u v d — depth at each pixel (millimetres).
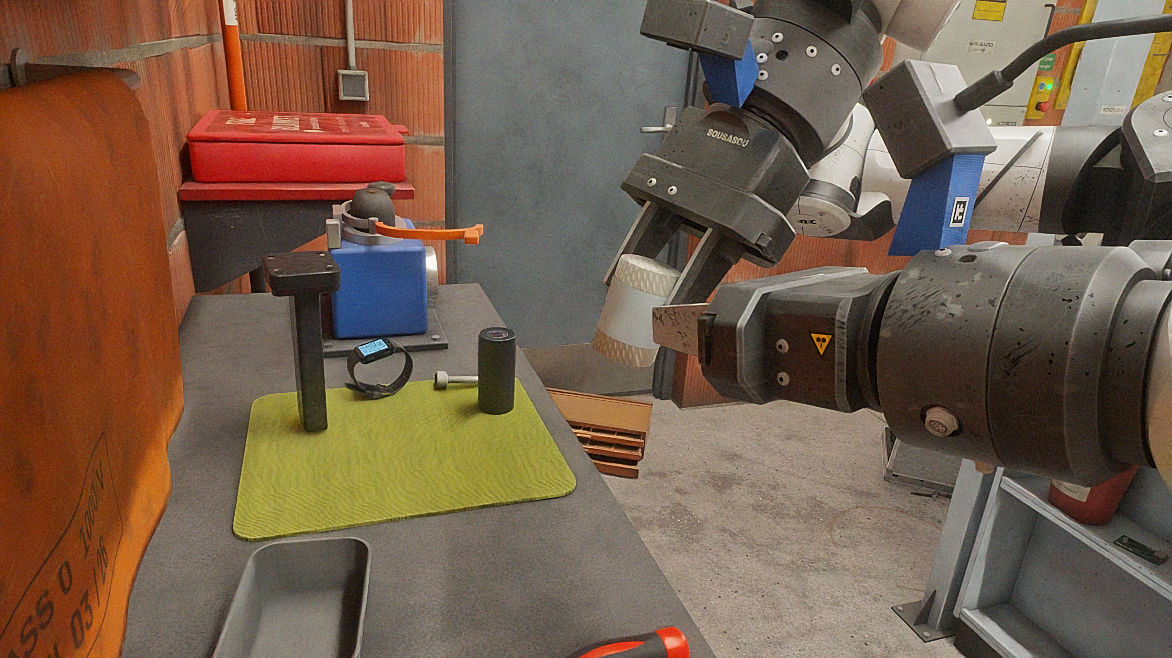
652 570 611
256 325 1046
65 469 308
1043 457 259
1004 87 289
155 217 503
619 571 608
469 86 2281
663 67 2461
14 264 281
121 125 444
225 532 624
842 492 2374
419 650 518
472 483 706
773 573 1984
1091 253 260
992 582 1734
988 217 638
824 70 423
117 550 380
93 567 331
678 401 2850
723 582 1938
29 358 283
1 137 294
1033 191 605
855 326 309
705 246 435
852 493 2372
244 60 1933
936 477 2351
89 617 321
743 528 2162
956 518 1730
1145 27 258
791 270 2755
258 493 671
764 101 435
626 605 572
